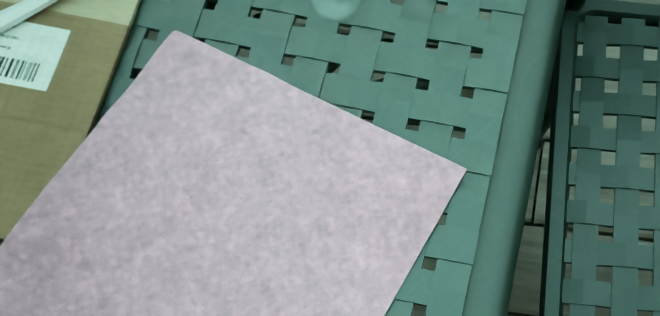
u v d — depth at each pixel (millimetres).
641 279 1377
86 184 639
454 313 613
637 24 1048
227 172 644
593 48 1036
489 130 663
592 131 997
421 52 686
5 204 633
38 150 648
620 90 1017
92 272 618
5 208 632
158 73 673
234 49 686
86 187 639
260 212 634
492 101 672
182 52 679
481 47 689
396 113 668
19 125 654
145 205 634
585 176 977
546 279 933
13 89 664
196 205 635
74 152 645
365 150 652
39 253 620
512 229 634
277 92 667
